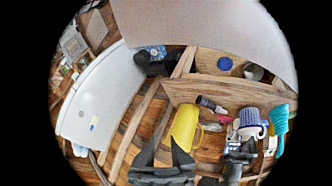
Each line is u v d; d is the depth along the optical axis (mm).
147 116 1057
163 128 833
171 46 934
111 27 772
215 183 96
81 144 318
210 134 691
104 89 679
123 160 677
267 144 171
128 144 805
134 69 1058
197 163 539
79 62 1307
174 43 125
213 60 737
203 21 76
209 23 75
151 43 138
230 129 357
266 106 161
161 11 77
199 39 103
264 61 66
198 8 61
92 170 326
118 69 815
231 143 383
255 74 537
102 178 309
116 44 688
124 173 540
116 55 739
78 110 376
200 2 51
